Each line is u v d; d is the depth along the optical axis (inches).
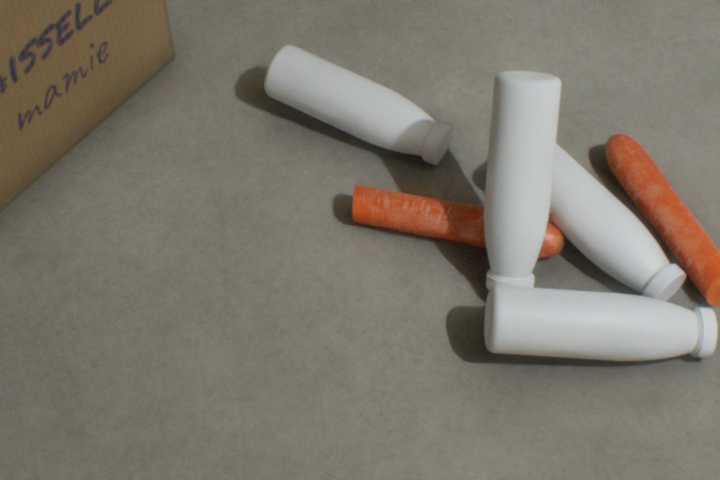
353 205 43.96
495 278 41.61
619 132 47.51
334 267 43.59
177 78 50.23
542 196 40.44
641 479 37.82
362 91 46.09
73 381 40.78
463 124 48.02
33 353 41.56
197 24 52.40
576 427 39.09
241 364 41.03
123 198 46.02
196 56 51.07
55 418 39.86
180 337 41.82
